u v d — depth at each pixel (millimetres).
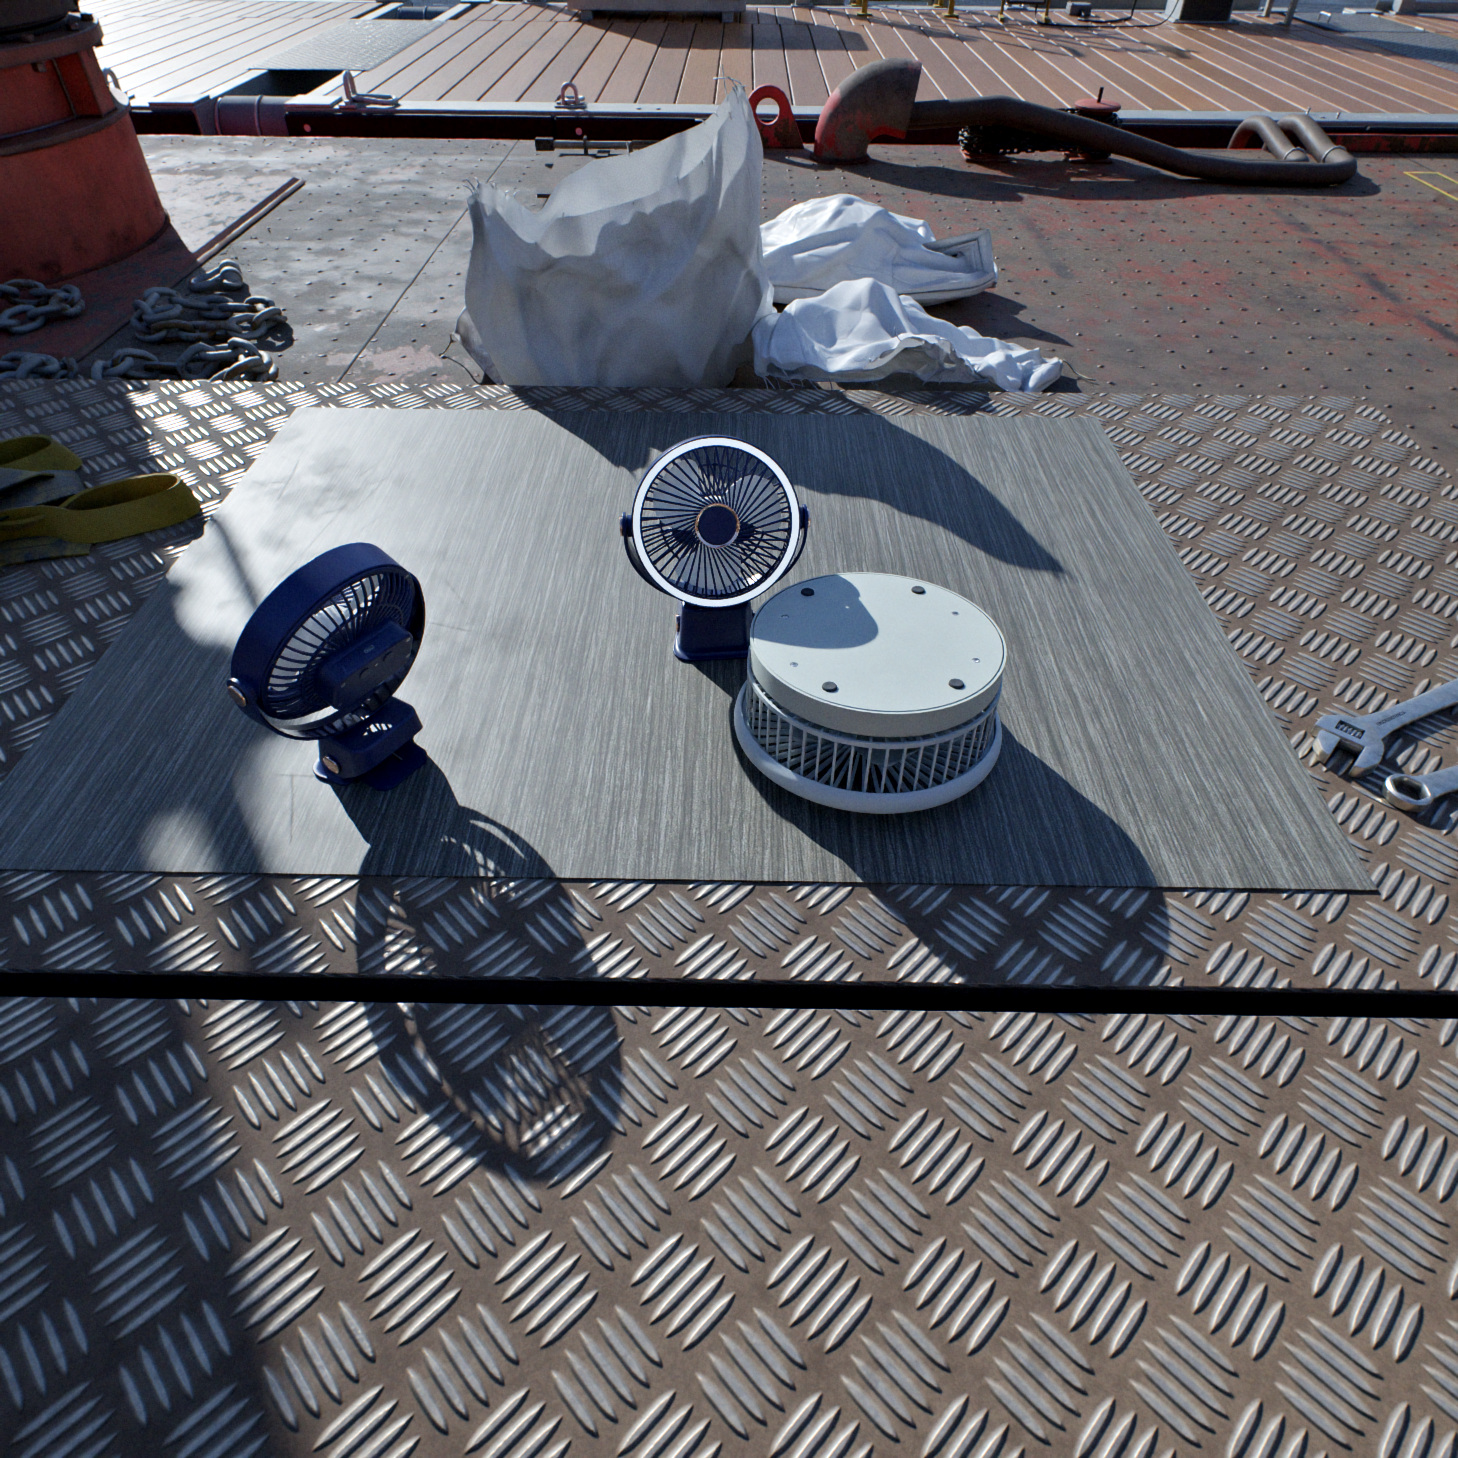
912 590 863
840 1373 511
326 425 1312
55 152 1963
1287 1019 667
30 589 1028
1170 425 1339
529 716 885
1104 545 1107
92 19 2103
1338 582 1060
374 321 1940
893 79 2734
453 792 814
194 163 2837
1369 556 1099
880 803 765
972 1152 598
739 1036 654
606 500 1171
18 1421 493
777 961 697
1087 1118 614
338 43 4413
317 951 700
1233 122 3409
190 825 785
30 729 869
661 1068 636
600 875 751
